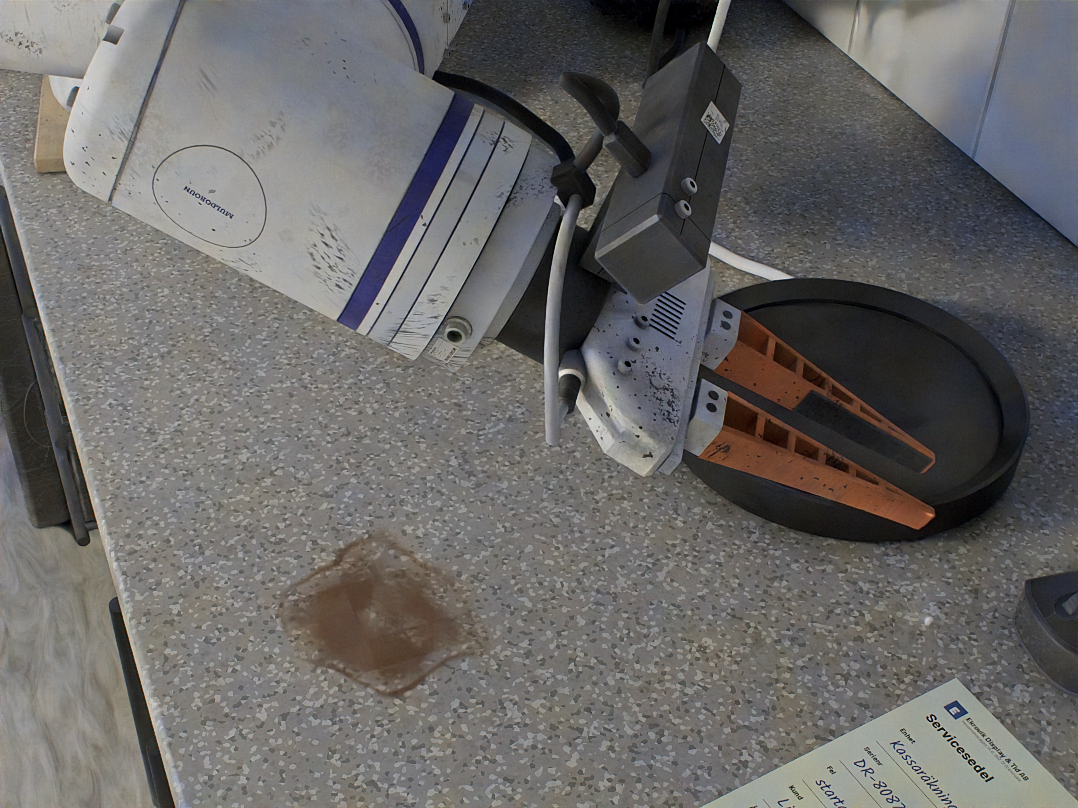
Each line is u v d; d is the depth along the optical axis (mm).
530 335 572
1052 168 885
